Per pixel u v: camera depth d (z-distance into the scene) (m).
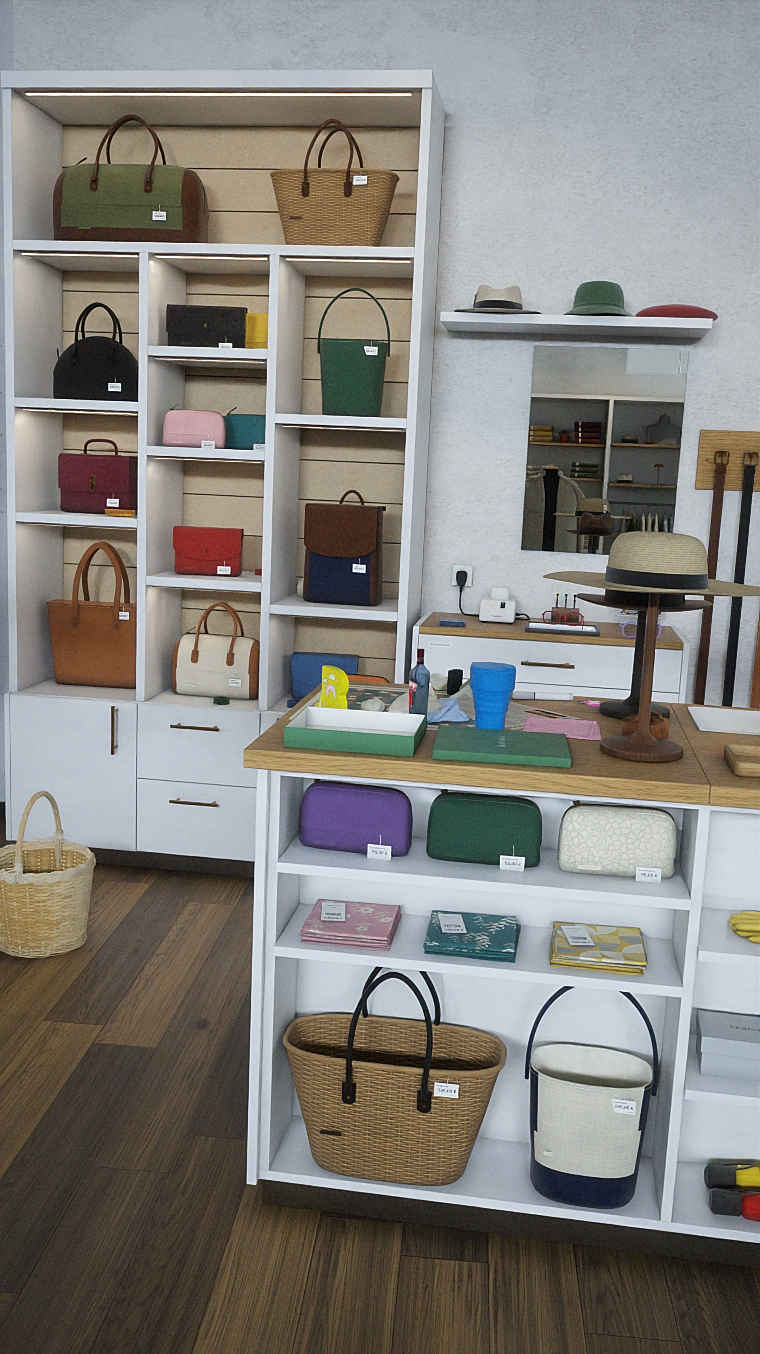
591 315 3.930
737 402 3.958
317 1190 2.255
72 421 4.286
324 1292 2.037
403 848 2.145
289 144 4.014
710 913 2.200
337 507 3.901
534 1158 2.180
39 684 4.227
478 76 3.906
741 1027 2.148
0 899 3.307
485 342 4.044
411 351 3.685
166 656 4.208
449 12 3.886
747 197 3.848
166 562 4.137
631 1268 2.135
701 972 2.253
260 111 3.855
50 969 3.272
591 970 2.090
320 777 2.085
